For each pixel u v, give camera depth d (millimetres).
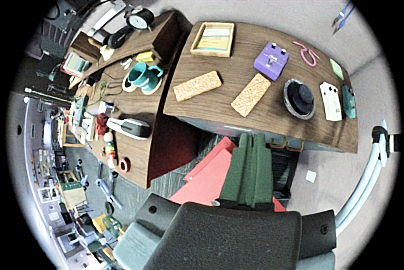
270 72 236
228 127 392
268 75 253
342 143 179
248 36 280
